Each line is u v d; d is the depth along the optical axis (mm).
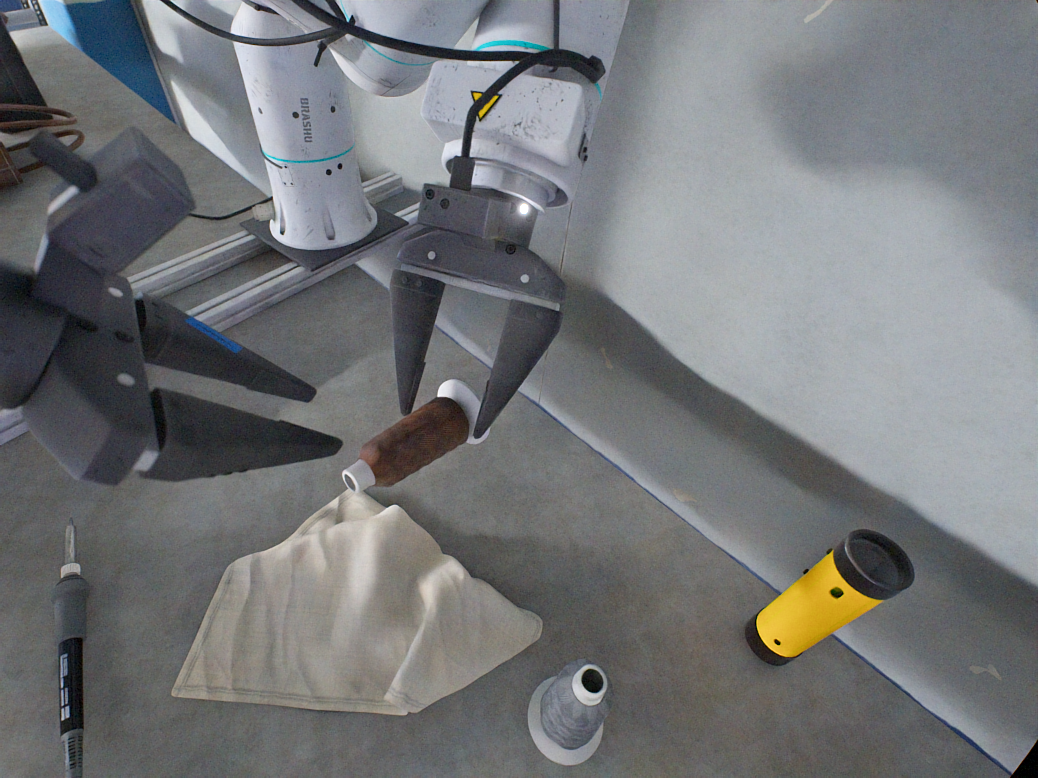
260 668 377
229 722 353
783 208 525
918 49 395
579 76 316
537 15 305
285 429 251
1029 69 353
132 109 1174
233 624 397
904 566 296
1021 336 431
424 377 602
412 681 345
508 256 344
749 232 563
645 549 461
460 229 277
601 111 626
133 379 192
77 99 1206
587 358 867
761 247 561
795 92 469
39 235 778
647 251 675
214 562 432
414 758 344
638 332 755
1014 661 564
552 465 522
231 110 1523
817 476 645
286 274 684
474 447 534
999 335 442
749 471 723
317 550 424
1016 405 457
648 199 637
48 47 1519
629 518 483
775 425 656
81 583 397
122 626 393
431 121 307
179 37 1555
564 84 286
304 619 394
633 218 667
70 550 418
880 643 694
